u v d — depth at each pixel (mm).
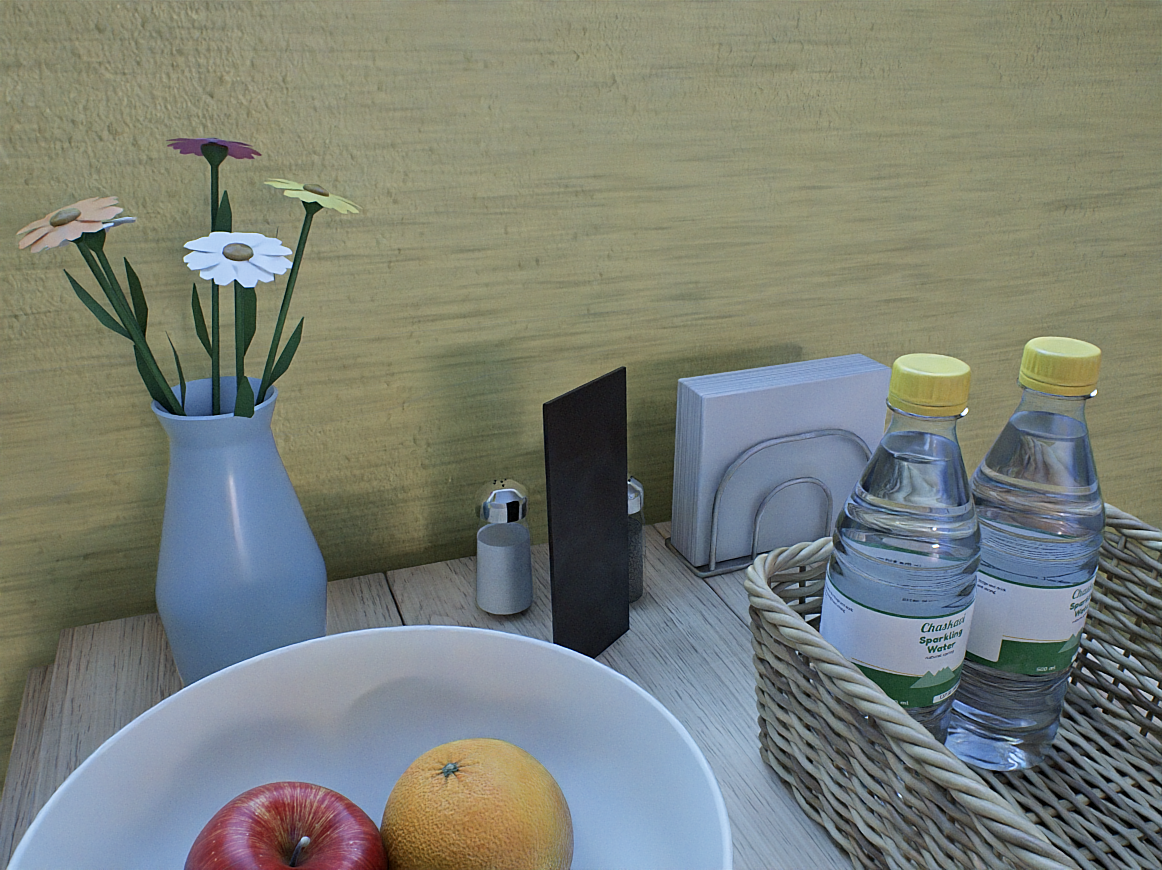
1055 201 810
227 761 423
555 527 530
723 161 693
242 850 347
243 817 358
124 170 564
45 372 588
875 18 693
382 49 588
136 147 562
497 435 709
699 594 657
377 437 678
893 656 434
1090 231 835
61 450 608
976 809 337
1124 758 507
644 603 647
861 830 422
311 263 619
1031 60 751
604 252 686
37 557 627
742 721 540
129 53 544
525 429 715
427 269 647
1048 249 826
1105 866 442
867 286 775
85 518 628
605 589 585
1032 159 786
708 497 663
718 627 622
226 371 625
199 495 504
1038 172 793
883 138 731
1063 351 431
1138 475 972
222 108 570
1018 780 489
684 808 378
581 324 700
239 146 528
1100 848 451
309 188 488
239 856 344
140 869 383
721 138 686
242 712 427
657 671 580
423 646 452
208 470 502
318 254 619
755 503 681
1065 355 426
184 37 550
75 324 585
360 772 447
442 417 689
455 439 699
